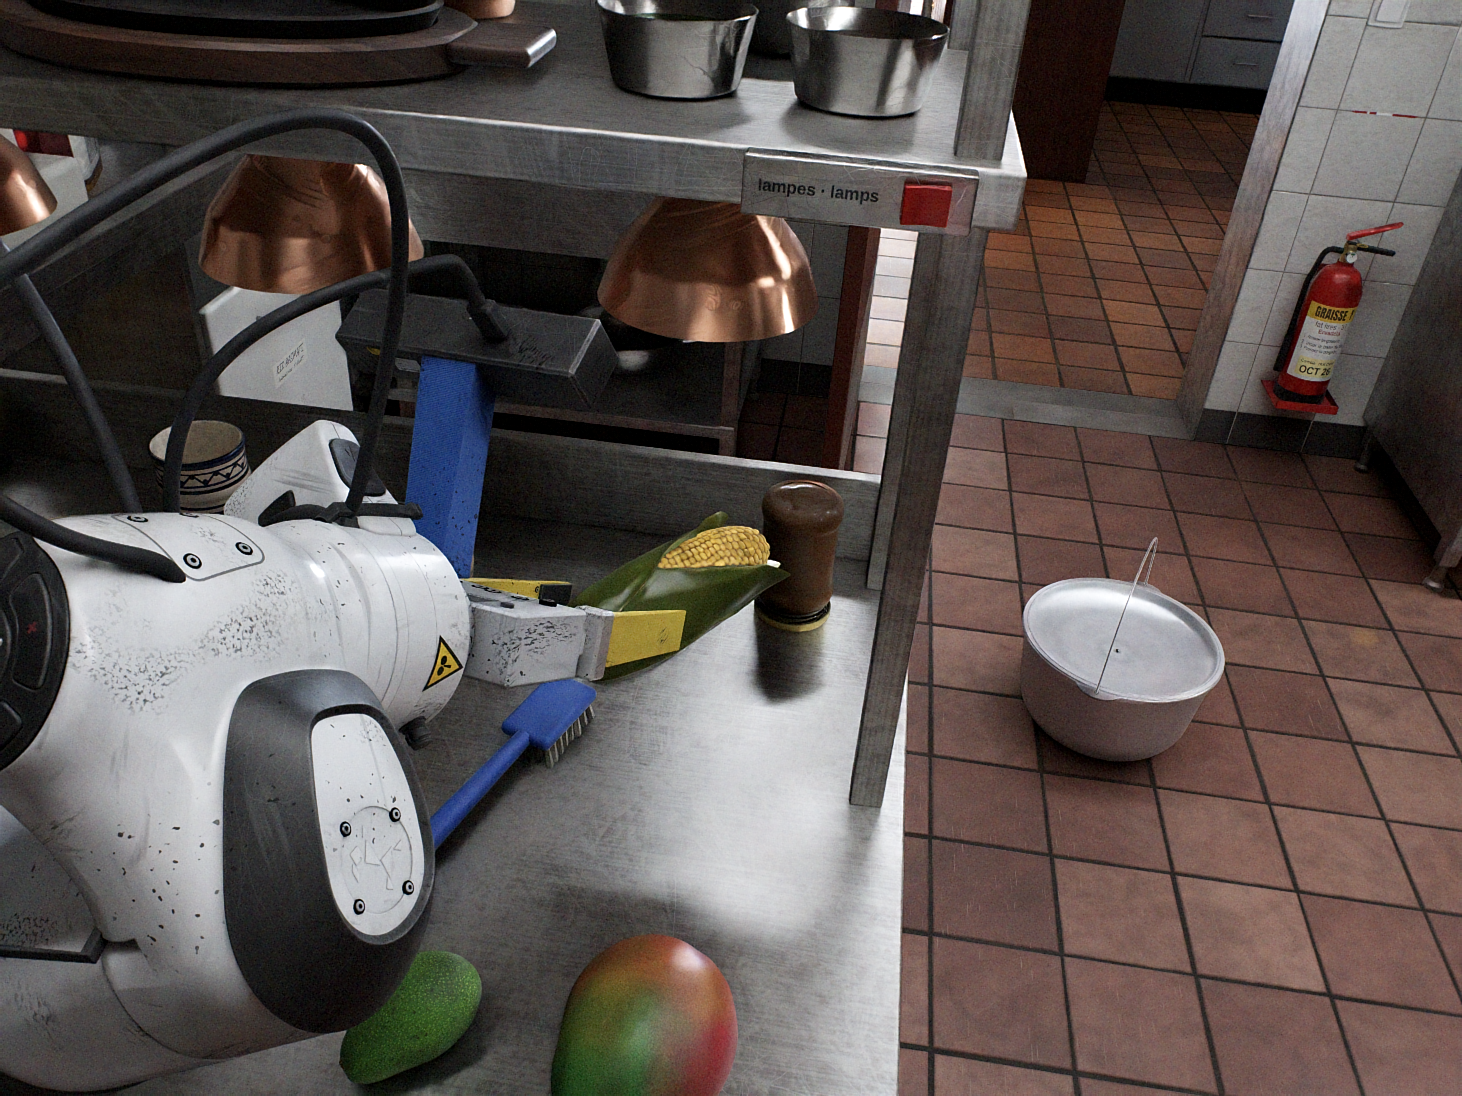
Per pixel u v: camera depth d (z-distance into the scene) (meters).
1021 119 5.292
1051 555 2.835
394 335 0.420
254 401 1.174
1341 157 2.910
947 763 2.227
